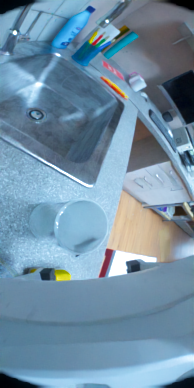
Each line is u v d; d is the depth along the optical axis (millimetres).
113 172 344
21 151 190
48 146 403
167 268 58
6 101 300
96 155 308
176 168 1001
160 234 2486
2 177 165
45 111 406
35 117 374
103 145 333
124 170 380
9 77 219
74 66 327
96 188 293
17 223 171
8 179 172
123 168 379
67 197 240
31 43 189
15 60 171
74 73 357
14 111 323
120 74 618
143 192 1656
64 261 209
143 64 640
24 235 174
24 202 185
